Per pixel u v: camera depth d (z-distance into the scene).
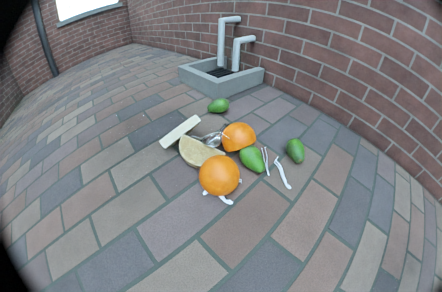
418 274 0.167
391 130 0.463
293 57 0.645
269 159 0.471
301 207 0.367
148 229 0.300
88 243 0.237
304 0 0.442
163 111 0.612
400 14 0.221
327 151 0.514
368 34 0.358
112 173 0.388
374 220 0.327
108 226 0.282
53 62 1.133
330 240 0.302
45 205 0.254
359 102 0.529
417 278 0.160
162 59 1.162
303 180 0.424
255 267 0.267
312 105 0.711
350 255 0.269
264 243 0.304
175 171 0.419
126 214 0.314
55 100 0.730
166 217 0.327
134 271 0.227
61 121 0.546
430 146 0.331
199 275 0.247
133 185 0.374
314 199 0.383
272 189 0.403
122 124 0.543
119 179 0.378
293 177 0.431
